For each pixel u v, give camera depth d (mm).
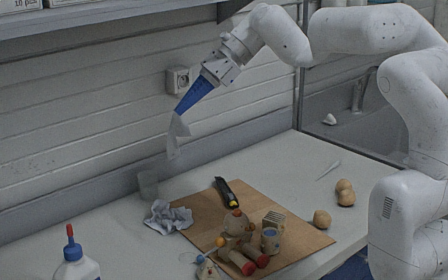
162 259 1267
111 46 1393
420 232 877
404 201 804
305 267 1235
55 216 1396
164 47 1512
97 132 1445
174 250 1300
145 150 1580
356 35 898
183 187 1586
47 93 1309
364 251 1450
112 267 1239
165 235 1359
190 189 1574
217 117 1744
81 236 1354
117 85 1444
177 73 1520
